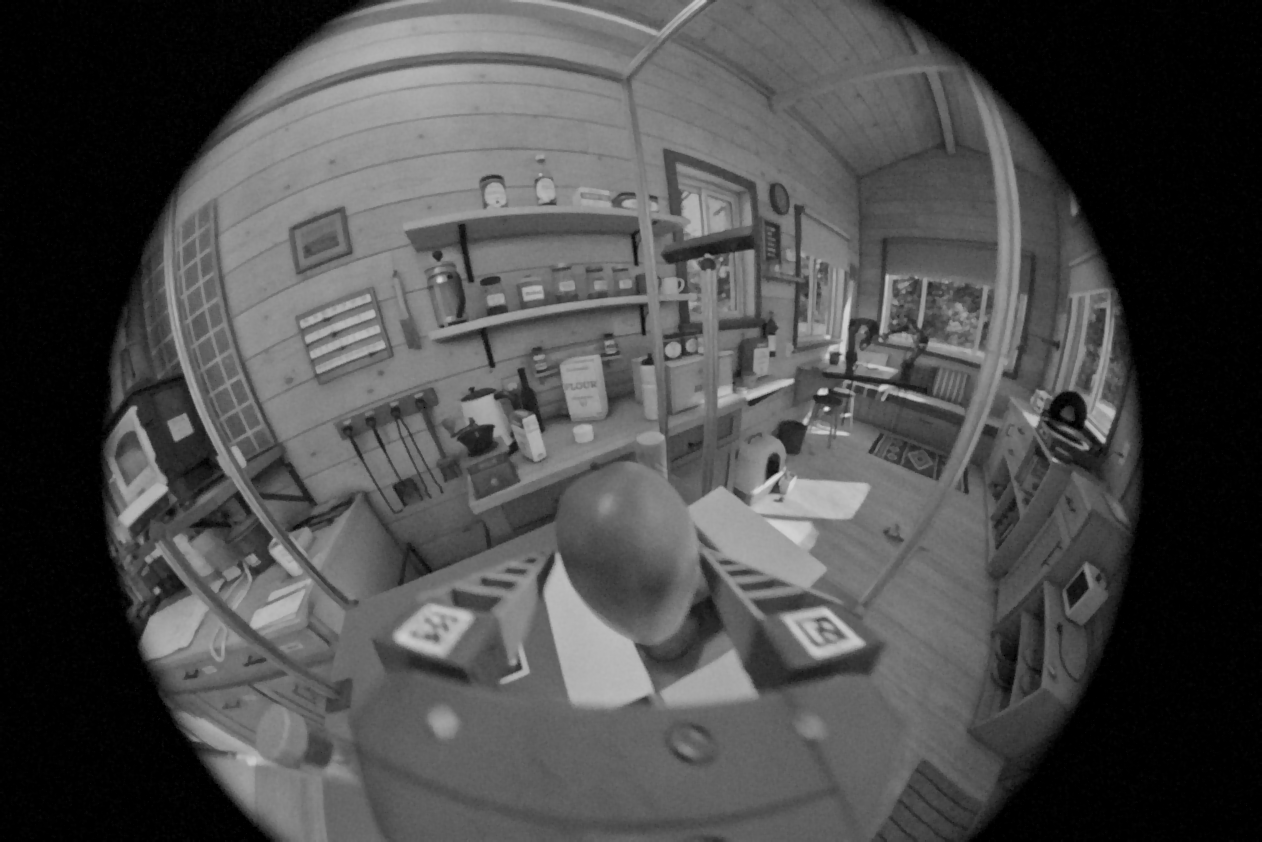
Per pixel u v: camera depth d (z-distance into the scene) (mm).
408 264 634
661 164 873
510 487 662
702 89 725
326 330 554
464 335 831
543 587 116
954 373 1681
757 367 1526
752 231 276
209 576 325
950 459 179
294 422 584
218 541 369
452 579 500
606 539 111
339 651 316
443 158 520
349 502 714
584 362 899
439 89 361
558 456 782
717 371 442
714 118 840
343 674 278
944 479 188
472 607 87
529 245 810
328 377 609
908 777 274
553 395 1101
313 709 365
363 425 728
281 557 380
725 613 96
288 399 550
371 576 671
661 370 623
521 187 696
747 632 75
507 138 579
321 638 366
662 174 899
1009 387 1179
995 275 935
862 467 1835
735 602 88
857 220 1897
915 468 1655
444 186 573
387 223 536
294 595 357
